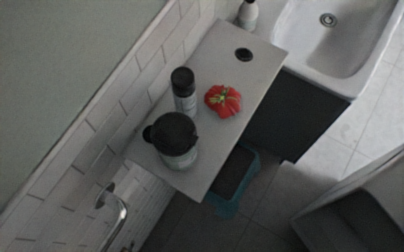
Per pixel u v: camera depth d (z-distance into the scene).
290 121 1.326
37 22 0.389
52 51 0.434
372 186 0.875
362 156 1.799
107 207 0.924
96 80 0.560
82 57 0.496
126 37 0.576
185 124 0.659
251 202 1.722
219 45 0.911
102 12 0.485
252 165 1.564
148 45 0.663
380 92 1.930
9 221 0.540
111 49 0.553
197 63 0.892
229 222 1.689
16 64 0.393
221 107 0.795
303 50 1.214
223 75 0.878
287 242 1.652
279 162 1.768
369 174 1.011
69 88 0.505
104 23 0.502
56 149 0.543
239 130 0.824
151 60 0.708
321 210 1.395
